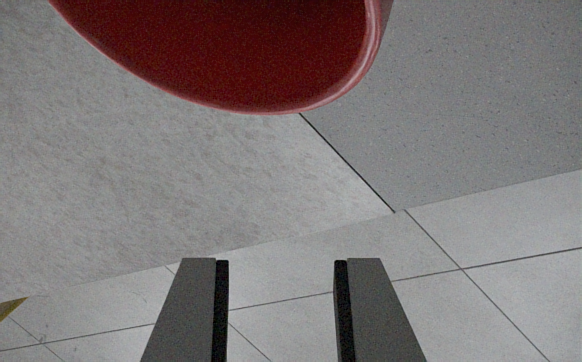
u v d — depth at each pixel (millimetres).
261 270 2594
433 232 2278
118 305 2944
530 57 475
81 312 3043
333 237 2408
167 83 402
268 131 569
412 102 518
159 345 192
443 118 519
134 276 2812
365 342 194
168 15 410
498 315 2400
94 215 681
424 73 503
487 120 510
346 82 368
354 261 213
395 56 502
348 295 206
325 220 604
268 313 2716
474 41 479
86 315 3045
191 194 631
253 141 578
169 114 587
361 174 567
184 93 401
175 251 678
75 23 396
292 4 411
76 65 585
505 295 2342
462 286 2372
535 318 2362
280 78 394
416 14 480
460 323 2469
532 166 521
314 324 2679
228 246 654
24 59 597
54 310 3089
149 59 403
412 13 480
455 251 2297
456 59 490
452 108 512
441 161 540
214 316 201
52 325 3156
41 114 627
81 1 396
